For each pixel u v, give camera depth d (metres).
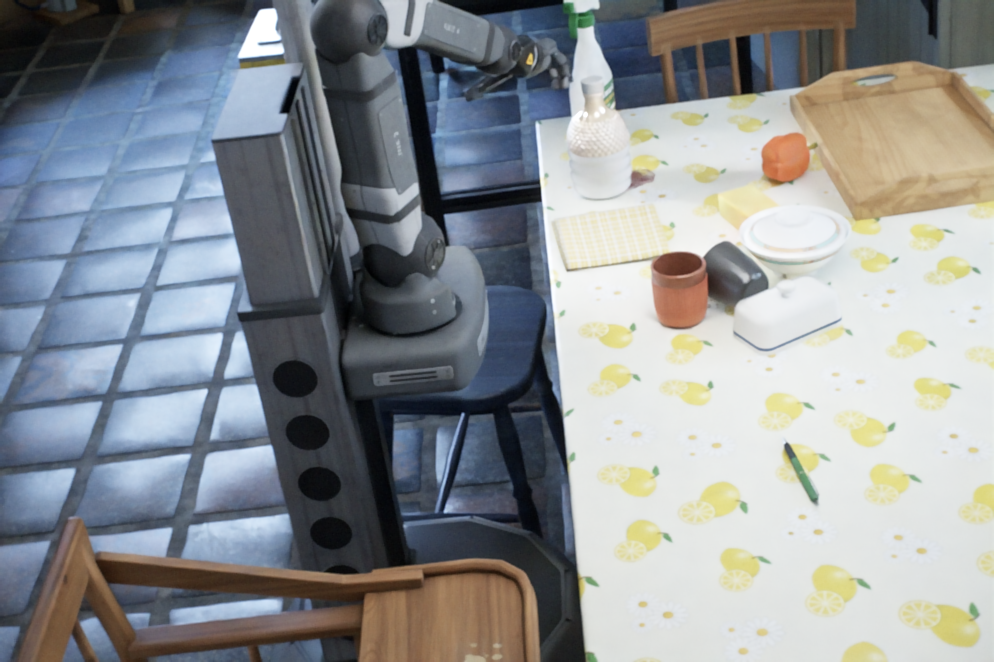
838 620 1.651
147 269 4.226
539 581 2.531
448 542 2.648
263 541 3.132
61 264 4.319
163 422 3.558
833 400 1.994
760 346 2.099
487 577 1.800
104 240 4.415
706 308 2.189
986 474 1.828
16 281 4.264
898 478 1.842
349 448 2.191
